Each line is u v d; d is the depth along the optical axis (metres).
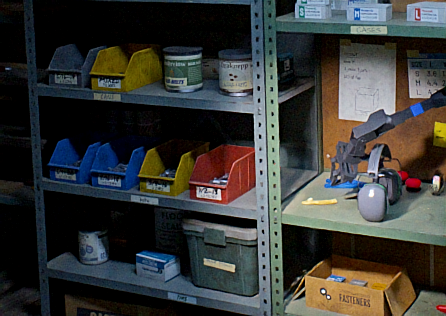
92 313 3.303
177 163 3.327
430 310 2.892
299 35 3.291
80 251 3.350
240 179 3.037
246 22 3.378
